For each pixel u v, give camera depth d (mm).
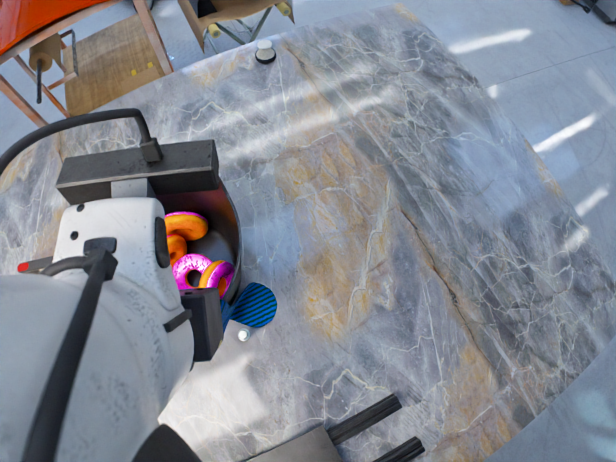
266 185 772
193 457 104
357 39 951
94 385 75
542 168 812
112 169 209
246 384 626
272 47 930
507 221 755
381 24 983
